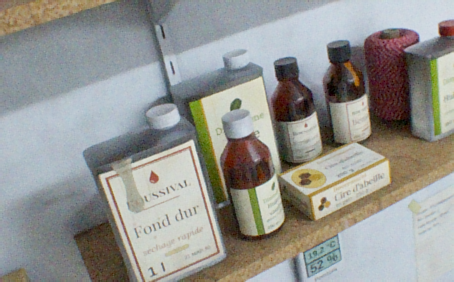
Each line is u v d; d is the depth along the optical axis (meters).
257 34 0.780
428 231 1.078
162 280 0.590
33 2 0.423
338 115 0.766
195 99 0.653
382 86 0.795
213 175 0.695
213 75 0.689
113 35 0.691
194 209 0.577
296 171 0.689
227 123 0.586
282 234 0.635
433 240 1.094
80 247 0.703
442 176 0.695
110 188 0.533
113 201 0.539
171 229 0.574
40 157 0.696
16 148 0.679
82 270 0.770
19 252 0.721
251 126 0.595
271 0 0.773
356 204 0.656
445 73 0.717
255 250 0.619
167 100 0.750
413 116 0.765
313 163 0.698
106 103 0.713
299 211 0.670
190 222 0.580
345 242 0.984
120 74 0.710
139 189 0.544
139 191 0.545
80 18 0.666
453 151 0.715
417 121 0.761
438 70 0.709
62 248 0.747
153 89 0.736
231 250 0.629
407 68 0.740
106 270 0.645
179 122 0.567
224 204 0.716
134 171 0.536
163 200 0.559
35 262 0.735
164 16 0.656
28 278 0.738
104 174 0.526
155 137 0.549
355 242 0.995
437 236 1.096
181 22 0.725
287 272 0.944
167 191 0.557
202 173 0.571
